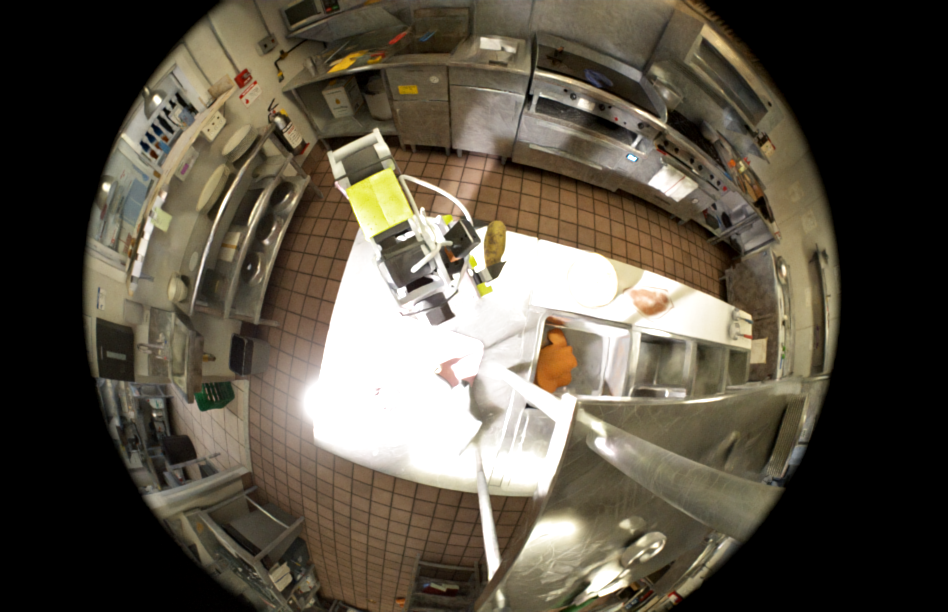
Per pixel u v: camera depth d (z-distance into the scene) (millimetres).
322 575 856
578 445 146
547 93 991
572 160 1380
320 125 1648
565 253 646
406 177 315
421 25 907
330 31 900
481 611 87
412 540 1126
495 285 626
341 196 1718
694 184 1031
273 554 504
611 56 895
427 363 581
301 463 1256
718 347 588
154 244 445
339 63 946
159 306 532
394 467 520
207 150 642
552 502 135
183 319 681
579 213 1675
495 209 1672
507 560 128
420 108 1258
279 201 1311
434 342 592
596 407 153
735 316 558
